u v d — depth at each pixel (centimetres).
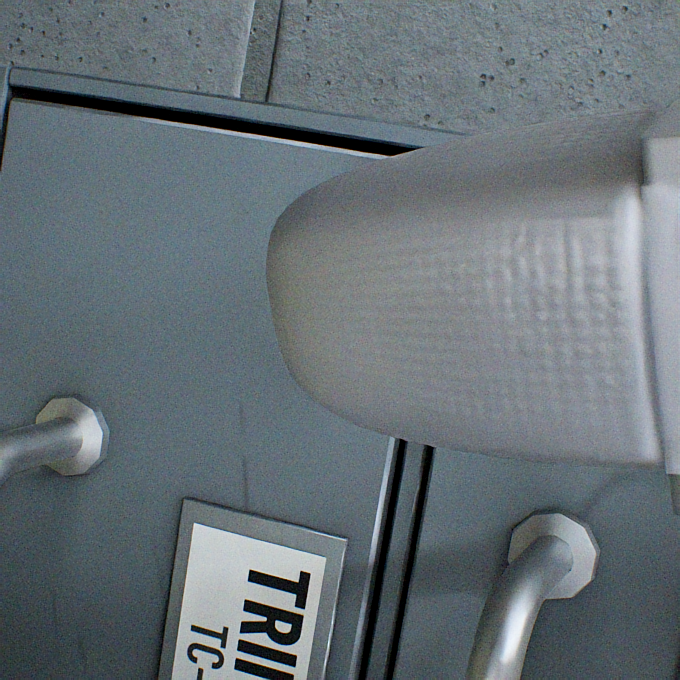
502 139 10.4
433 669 25.3
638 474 23.8
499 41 55.1
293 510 26.0
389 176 10.4
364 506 25.5
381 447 25.3
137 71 60.4
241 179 25.8
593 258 9.3
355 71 57.1
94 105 30.7
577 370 9.5
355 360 10.5
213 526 26.4
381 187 10.3
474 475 24.8
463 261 9.7
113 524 27.2
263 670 26.2
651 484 23.8
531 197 9.5
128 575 27.2
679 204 9.1
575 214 9.3
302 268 10.6
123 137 26.5
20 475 27.8
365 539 25.5
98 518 27.3
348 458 25.5
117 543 27.2
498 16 55.0
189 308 26.3
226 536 26.3
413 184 10.1
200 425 26.5
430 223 9.8
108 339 27.0
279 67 58.2
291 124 25.5
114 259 26.8
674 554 23.7
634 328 9.3
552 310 9.5
